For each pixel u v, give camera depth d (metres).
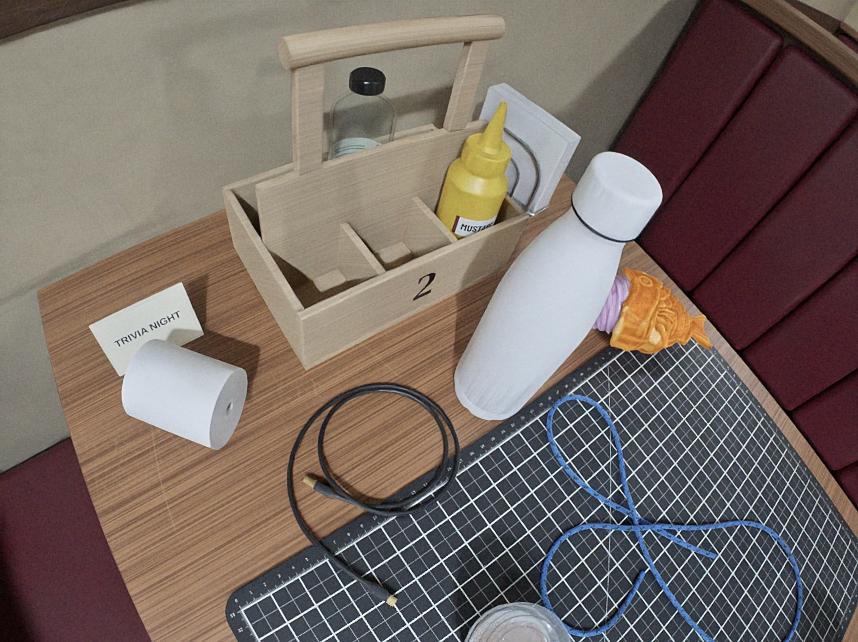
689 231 0.883
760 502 0.413
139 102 0.332
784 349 0.793
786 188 0.693
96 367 0.365
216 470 0.345
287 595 0.305
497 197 0.403
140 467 0.332
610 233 0.220
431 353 0.440
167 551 0.304
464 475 0.379
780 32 0.592
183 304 0.376
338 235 0.418
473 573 0.338
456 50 0.508
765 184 0.718
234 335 0.410
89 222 0.385
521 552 0.353
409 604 0.317
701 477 0.417
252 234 0.368
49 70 0.259
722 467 0.427
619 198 0.203
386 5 0.403
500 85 0.517
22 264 0.361
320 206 0.371
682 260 0.922
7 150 0.278
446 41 0.297
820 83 0.567
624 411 0.441
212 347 0.400
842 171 0.595
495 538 0.356
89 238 0.399
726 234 0.819
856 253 0.627
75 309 0.389
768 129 0.673
